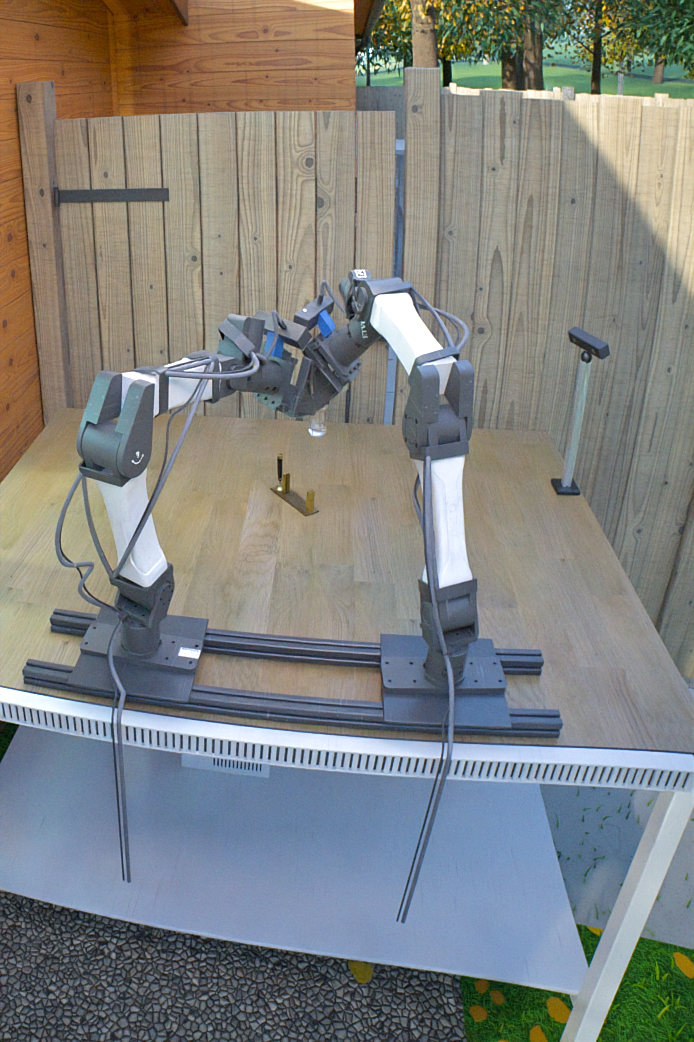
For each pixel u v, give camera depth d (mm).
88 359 2299
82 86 2640
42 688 1157
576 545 1348
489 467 1688
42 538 1580
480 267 1856
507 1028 1230
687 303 1670
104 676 1126
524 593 1240
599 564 1278
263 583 1376
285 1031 1283
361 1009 1304
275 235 1995
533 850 1374
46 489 1779
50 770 1778
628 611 1140
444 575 996
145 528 1086
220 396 1158
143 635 1132
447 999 1295
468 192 1805
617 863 1503
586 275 1758
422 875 1373
